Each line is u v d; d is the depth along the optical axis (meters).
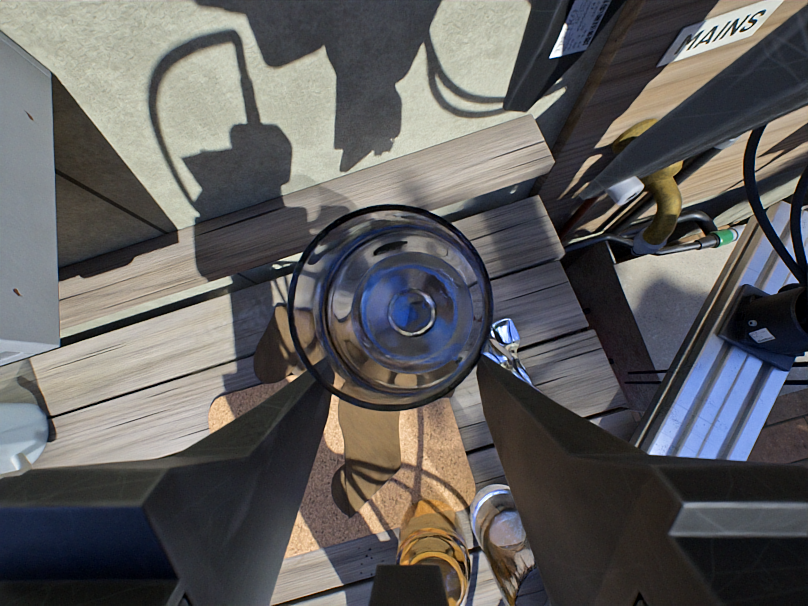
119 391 0.469
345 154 0.334
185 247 0.359
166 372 0.468
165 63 0.213
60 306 0.359
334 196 0.354
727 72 0.053
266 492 0.078
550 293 0.436
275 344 0.455
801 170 0.844
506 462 0.099
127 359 0.479
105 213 0.317
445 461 0.397
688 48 0.303
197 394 0.456
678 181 0.529
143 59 0.208
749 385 0.351
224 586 0.064
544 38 0.073
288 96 0.258
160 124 0.250
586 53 0.302
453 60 0.270
